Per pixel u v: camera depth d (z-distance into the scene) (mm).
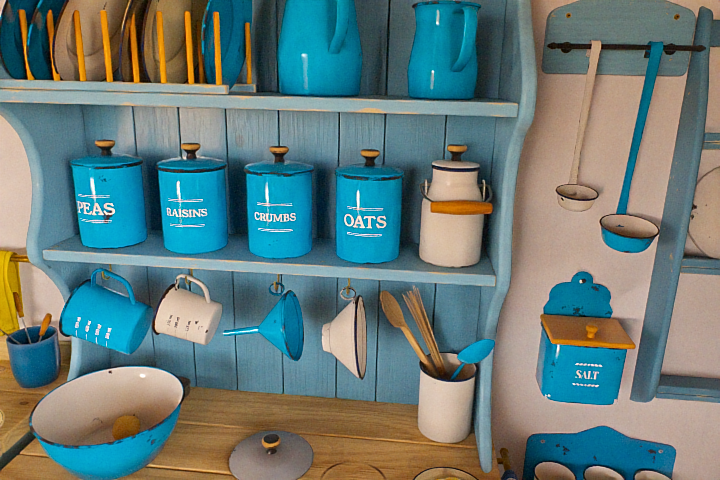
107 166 844
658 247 929
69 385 923
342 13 691
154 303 1045
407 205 941
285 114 922
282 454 870
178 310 863
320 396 1061
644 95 834
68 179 930
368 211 814
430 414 931
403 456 901
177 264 853
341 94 759
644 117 848
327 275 831
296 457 868
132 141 963
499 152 837
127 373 976
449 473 847
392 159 923
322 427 971
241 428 968
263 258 855
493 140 897
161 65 737
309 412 1014
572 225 950
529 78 678
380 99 709
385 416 1007
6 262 1017
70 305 871
